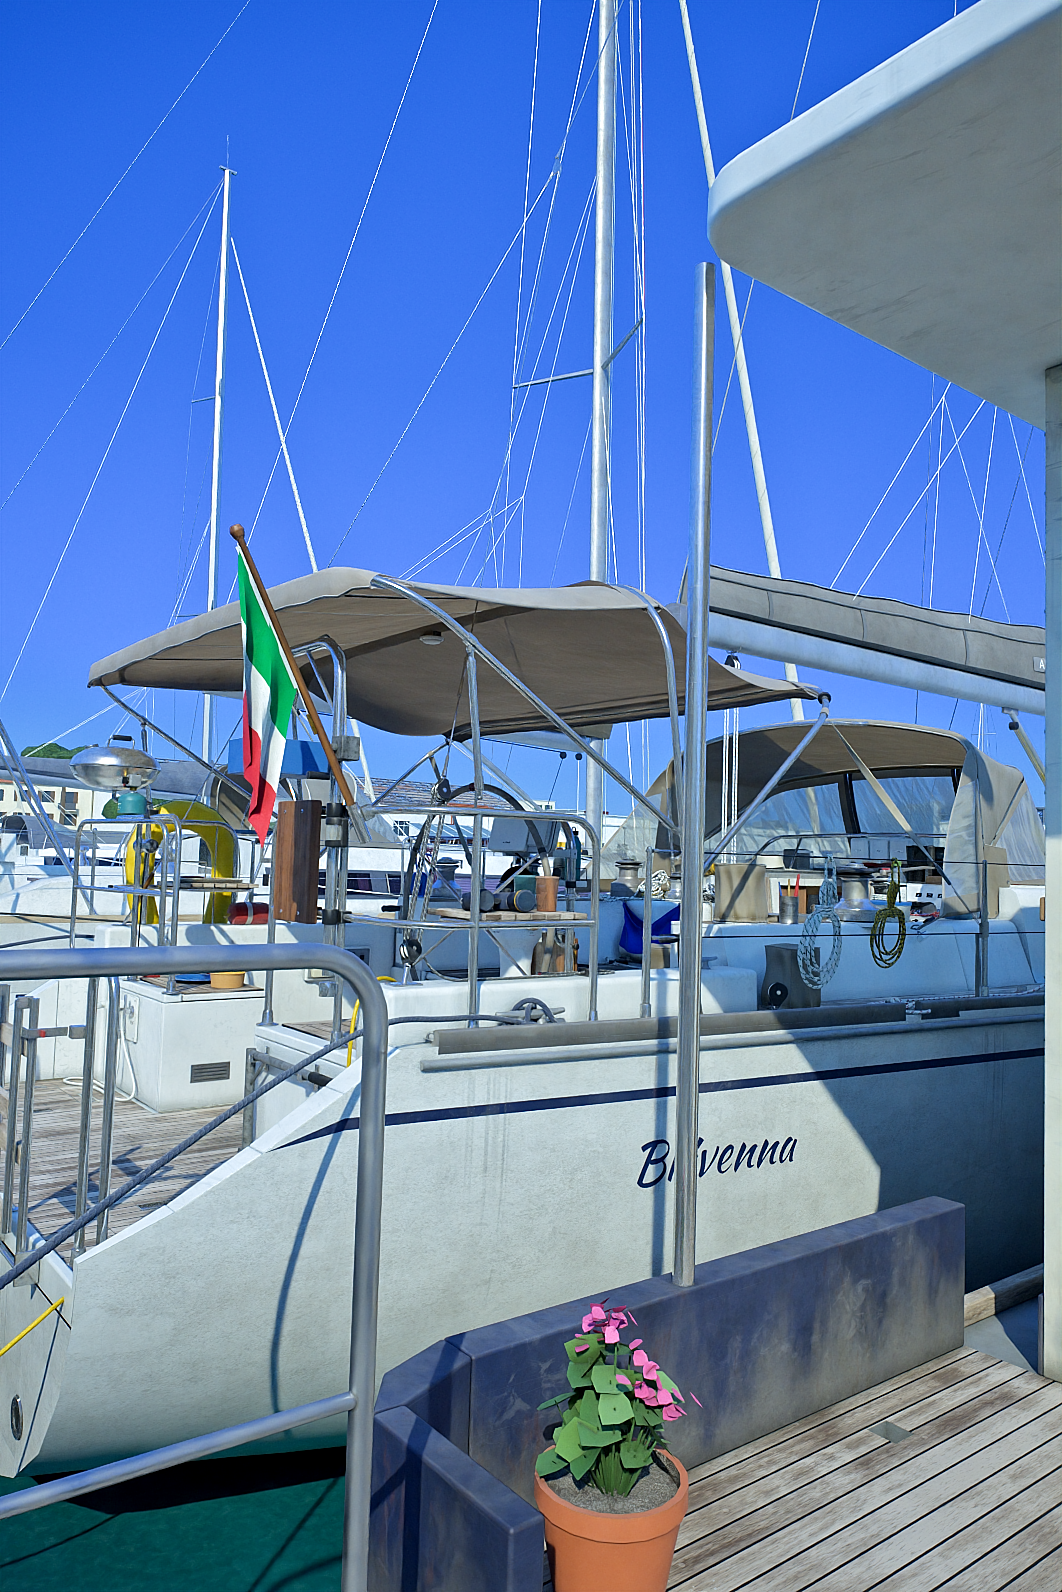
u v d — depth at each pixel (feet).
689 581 6.393
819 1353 6.729
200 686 17.008
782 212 5.961
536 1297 9.994
